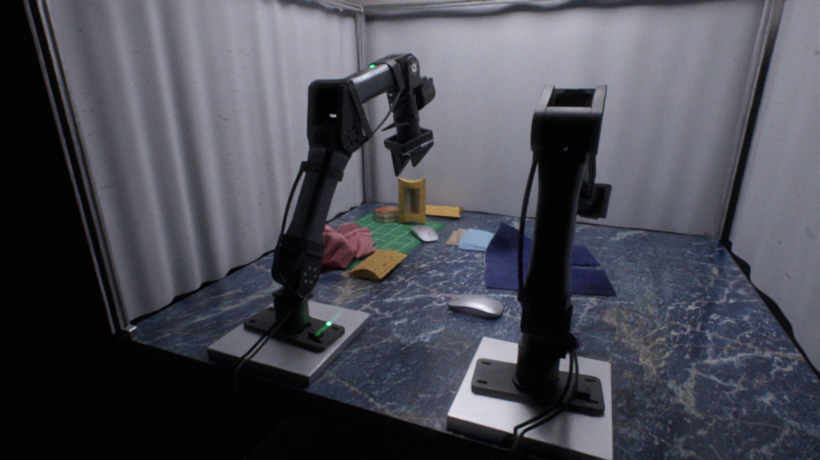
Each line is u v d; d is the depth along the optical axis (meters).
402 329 0.856
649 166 1.352
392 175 1.687
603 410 0.609
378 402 0.663
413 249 1.256
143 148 0.871
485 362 0.711
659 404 0.655
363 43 1.534
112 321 0.833
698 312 0.910
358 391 0.687
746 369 0.732
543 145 0.588
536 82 1.398
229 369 0.709
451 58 1.472
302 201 0.796
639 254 1.210
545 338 0.654
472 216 1.552
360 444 1.704
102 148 0.801
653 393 0.678
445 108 1.530
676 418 0.628
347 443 1.709
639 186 1.377
